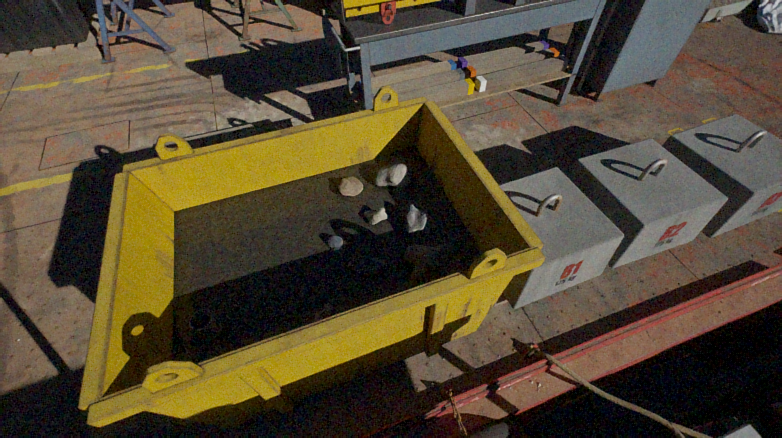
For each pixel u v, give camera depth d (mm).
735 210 1795
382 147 1795
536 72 2572
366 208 1630
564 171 2378
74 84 3109
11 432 1513
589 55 2775
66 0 3194
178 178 1529
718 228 1885
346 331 1033
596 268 1723
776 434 1842
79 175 2430
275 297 1367
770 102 2780
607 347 1770
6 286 1927
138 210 1387
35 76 3190
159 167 1464
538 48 2733
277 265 1453
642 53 2619
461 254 1456
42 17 3095
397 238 1525
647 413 1482
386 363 1507
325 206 1642
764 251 1974
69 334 1759
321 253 1485
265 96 2971
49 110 2883
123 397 924
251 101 2931
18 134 2703
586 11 2278
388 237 1529
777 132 2568
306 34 3622
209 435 1483
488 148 2530
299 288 1388
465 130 2657
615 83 2751
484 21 2079
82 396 929
